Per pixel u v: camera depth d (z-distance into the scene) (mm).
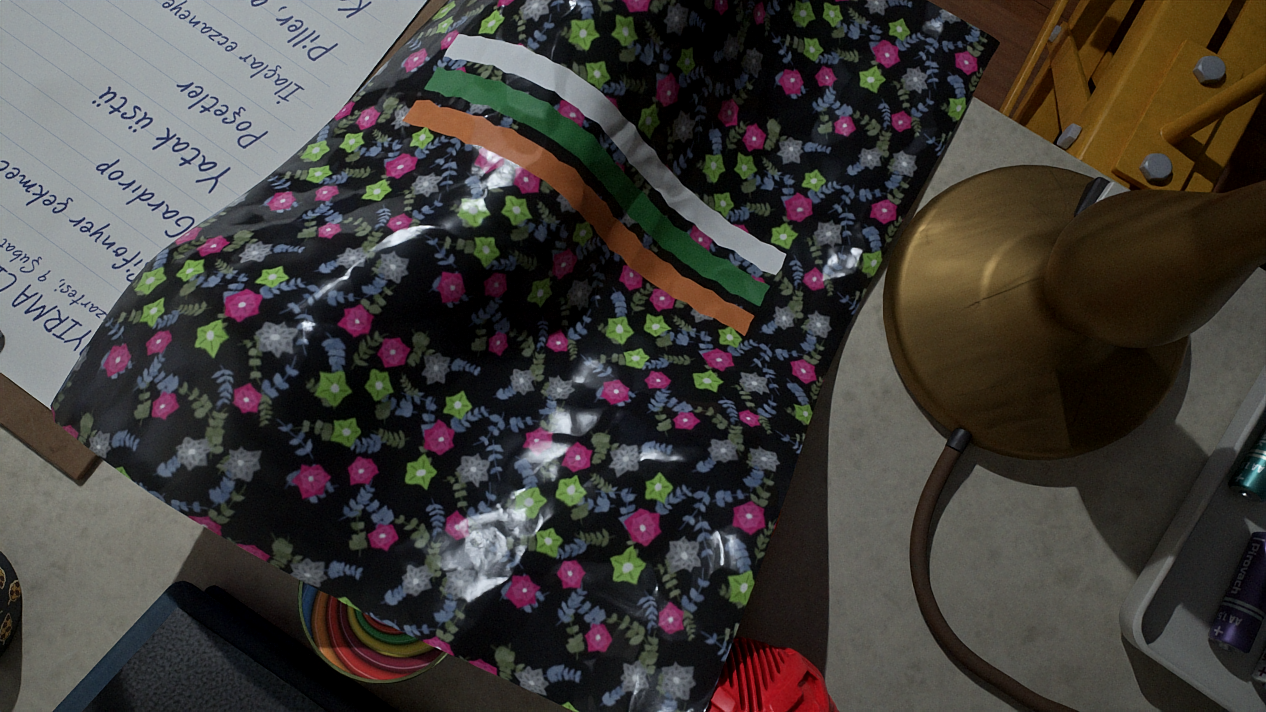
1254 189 232
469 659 292
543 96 323
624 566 301
